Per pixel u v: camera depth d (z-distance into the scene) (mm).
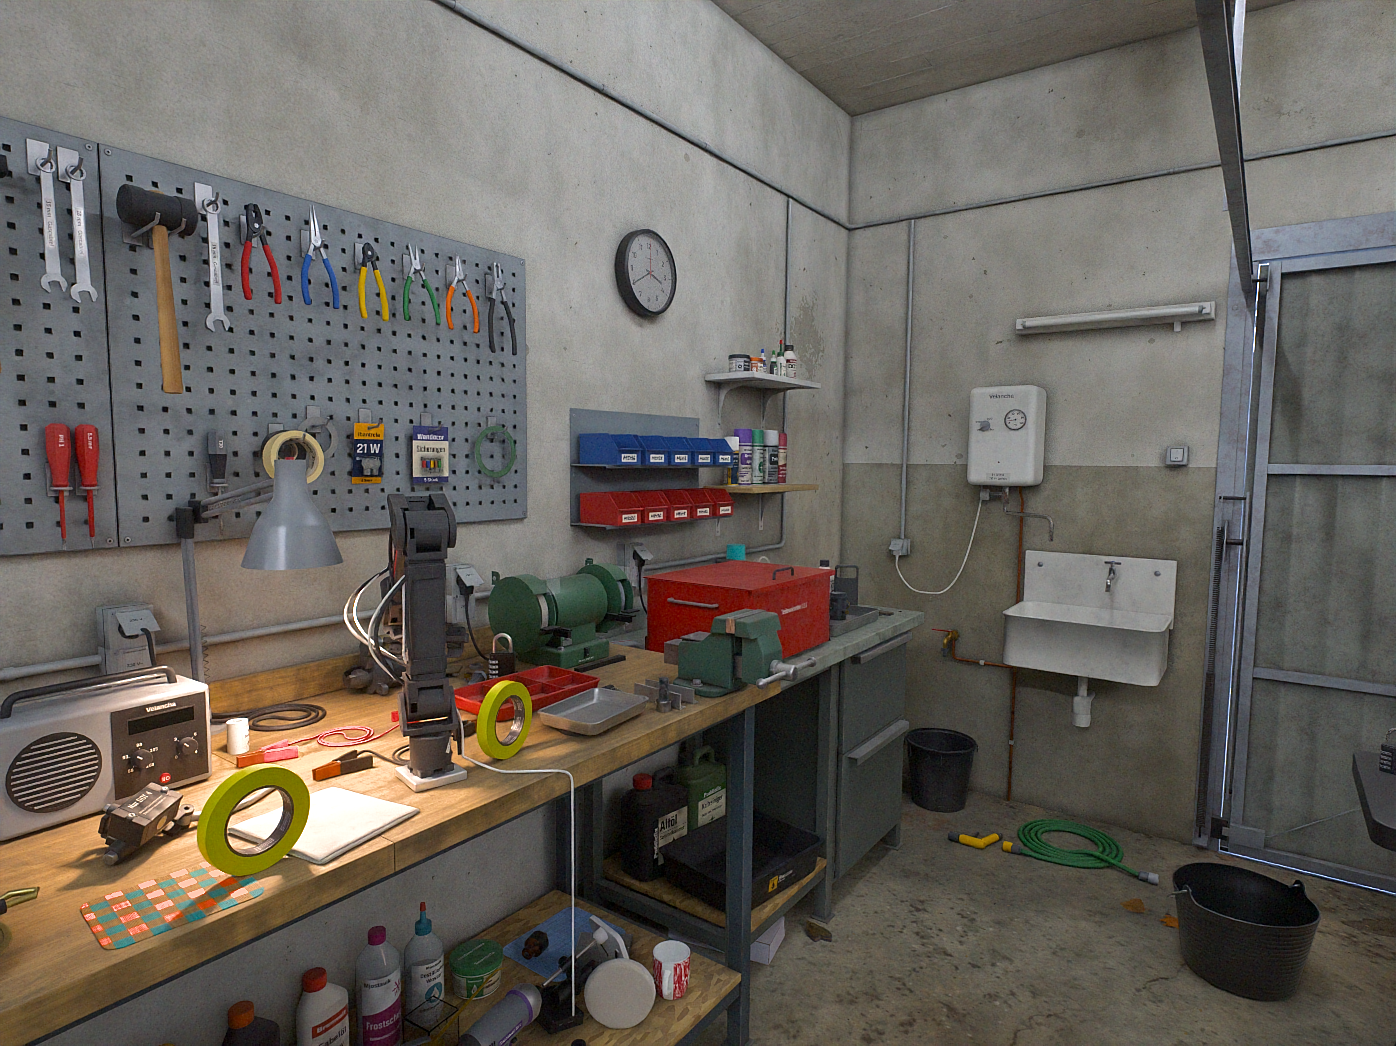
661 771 2328
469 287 1891
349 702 1594
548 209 2097
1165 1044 1910
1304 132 2593
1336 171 2552
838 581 2780
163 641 1418
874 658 2551
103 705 1087
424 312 1796
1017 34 2807
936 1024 1972
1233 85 1338
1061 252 3039
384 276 1710
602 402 2309
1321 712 2659
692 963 1890
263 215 1501
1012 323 3160
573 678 1725
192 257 1407
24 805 1013
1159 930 2377
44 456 1254
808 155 3208
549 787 1238
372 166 1688
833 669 2350
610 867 2330
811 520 3412
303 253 1563
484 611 2002
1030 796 3236
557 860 2203
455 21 1833
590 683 1648
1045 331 3055
